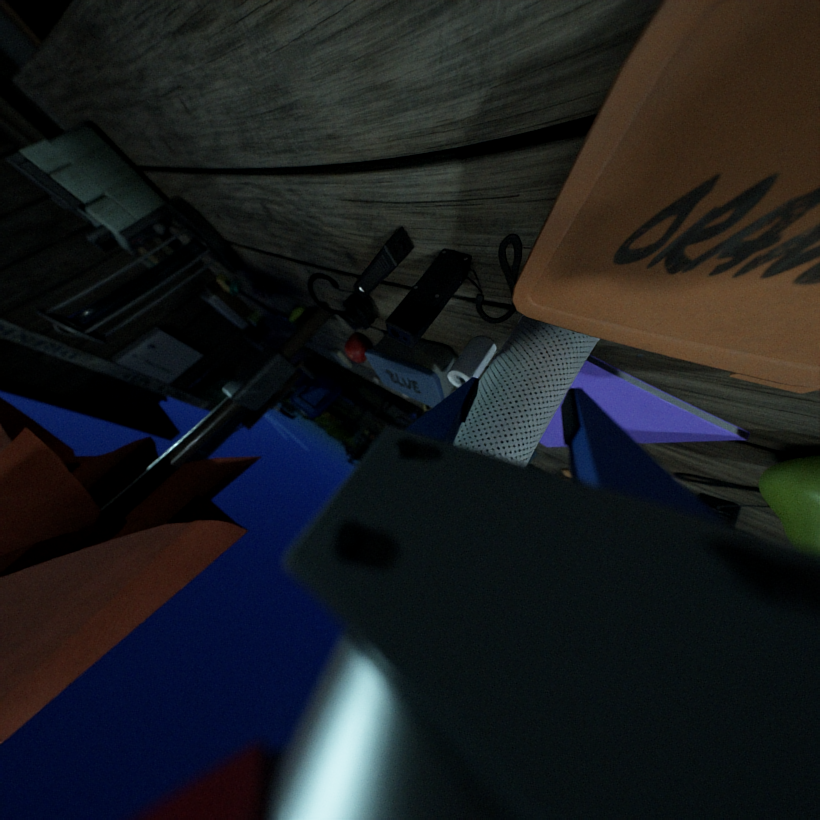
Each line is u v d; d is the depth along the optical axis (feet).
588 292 0.494
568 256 0.465
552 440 1.398
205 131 1.175
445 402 0.364
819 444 0.733
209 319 8.368
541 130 0.564
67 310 6.415
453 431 0.335
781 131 0.302
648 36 0.296
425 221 0.798
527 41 0.468
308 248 1.370
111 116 1.656
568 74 0.466
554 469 1.803
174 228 2.817
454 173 0.654
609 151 0.355
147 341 7.198
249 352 9.808
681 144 0.330
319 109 0.760
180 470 1.899
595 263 0.453
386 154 0.725
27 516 1.142
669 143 0.333
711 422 0.793
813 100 0.287
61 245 6.033
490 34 0.485
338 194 0.940
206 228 2.006
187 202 1.969
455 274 0.770
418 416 12.256
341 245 1.161
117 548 1.178
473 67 0.519
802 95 0.287
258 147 1.031
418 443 0.191
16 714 1.392
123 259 6.644
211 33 0.823
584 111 0.481
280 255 1.733
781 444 0.778
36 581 0.932
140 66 1.142
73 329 1.843
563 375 0.584
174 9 0.852
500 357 0.668
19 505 1.123
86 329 1.891
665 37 0.293
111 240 2.544
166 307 7.514
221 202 1.607
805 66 0.279
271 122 0.903
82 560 1.040
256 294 2.334
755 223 0.348
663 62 0.302
